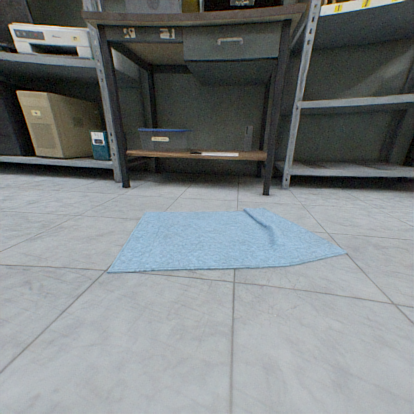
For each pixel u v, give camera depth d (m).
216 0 1.248
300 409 0.271
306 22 1.070
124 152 1.177
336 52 1.391
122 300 0.418
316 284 0.472
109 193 1.119
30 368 0.316
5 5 1.363
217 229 0.715
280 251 0.581
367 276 0.507
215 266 0.516
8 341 0.354
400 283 0.492
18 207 0.899
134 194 1.111
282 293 0.442
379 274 0.517
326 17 1.035
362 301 0.433
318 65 1.419
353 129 1.501
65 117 1.386
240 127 1.586
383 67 1.390
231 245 0.614
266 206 0.965
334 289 0.460
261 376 0.298
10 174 1.482
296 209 0.933
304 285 0.467
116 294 0.433
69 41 1.193
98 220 0.782
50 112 1.306
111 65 1.051
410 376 0.318
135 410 0.267
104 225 0.742
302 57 1.066
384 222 0.815
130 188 1.226
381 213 0.905
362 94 1.438
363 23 1.118
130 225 0.744
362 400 0.286
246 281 0.473
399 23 1.160
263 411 0.267
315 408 0.273
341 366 0.318
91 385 0.291
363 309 0.415
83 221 0.773
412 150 1.432
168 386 0.286
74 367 0.311
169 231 0.695
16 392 0.293
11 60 1.212
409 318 0.406
